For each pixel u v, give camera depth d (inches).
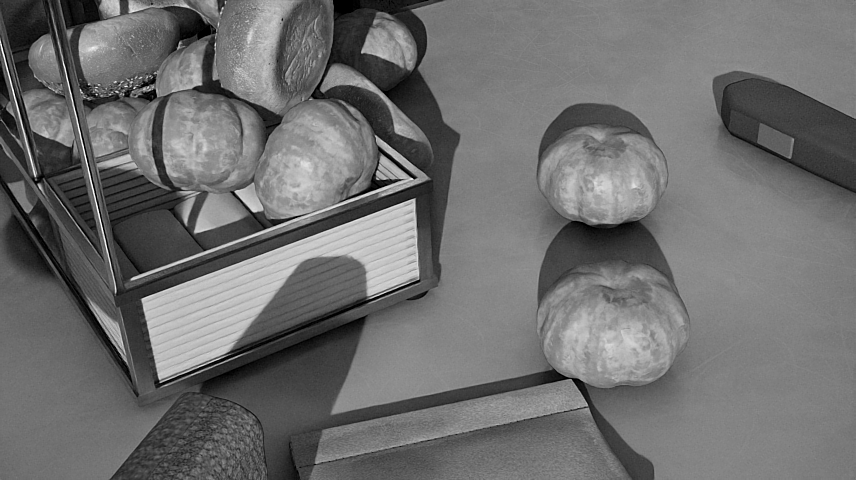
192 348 19.23
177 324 18.84
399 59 26.87
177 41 23.42
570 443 17.27
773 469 17.45
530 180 24.25
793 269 21.41
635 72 27.96
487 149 25.34
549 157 22.44
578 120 26.20
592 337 18.16
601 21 30.35
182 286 18.56
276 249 19.20
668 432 18.16
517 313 20.71
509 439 17.51
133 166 21.25
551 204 22.58
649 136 25.50
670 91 27.12
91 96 23.12
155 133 19.43
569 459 16.88
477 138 25.74
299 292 19.88
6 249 23.01
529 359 19.69
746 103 24.74
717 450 17.81
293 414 18.85
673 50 28.82
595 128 22.66
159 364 19.03
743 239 22.24
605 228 22.73
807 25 29.64
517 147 25.36
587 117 26.29
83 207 21.10
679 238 22.35
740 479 17.31
